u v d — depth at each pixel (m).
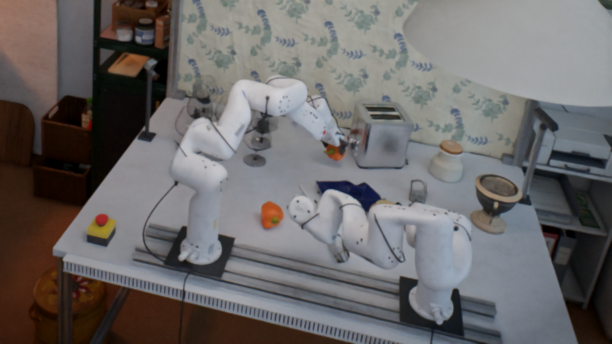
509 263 2.125
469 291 1.985
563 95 0.796
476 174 2.606
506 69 0.812
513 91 0.807
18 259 3.068
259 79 2.846
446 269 1.454
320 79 2.793
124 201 2.209
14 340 2.648
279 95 1.937
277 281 1.883
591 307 3.180
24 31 3.576
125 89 3.231
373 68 2.734
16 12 3.545
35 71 3.650
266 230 2.148
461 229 1.624
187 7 2.812
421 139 2.792
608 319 2.997
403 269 2.044
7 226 3.269
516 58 0.814
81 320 2.485
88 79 3.688
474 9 0.882
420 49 0.902
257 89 1.974
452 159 2.510
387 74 2.725
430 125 2.757
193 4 2.801
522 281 2.052
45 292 2.536
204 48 2.856
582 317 3.111
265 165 2.504
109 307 2.859
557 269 3.159
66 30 3.608
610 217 3.020
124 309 2.858
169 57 2.852
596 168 2.910
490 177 2.322
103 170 3.422
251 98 1.973
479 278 2.043
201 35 2.840
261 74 2.836
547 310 1.946
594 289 3.192
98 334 2.469
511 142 2.702
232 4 2.757
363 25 2.678
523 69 0.806
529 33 0.830
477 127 2.723
